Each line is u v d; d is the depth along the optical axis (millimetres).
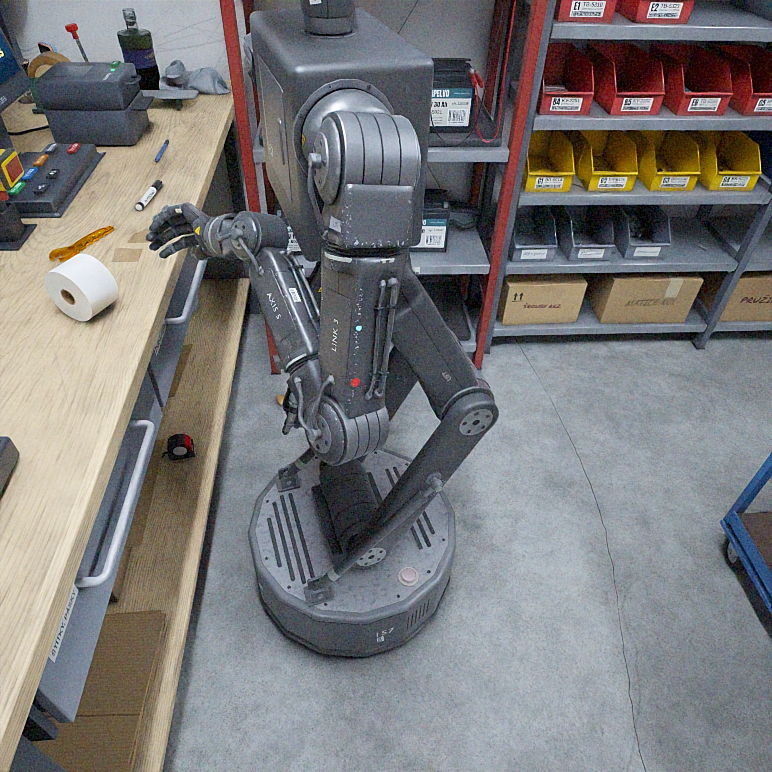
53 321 967
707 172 1970
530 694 1416
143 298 1021
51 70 1445
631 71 1913
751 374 2297
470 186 2253
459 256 1999
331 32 707
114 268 1087
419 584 1346
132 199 1290
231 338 2089
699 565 1681
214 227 830
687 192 1949
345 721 1362
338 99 626
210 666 1443
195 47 1873
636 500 1842
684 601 1600
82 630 716
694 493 1868
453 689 1419
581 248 2077
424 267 1952
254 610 1550
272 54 698
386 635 1371
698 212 2368
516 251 2066
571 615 1563
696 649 1505
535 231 2256
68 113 1431
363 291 639
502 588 1614
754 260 2148
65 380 866
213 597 1573
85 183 1341
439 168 2197
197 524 1528
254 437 1991
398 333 961
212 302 2244
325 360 714
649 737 1354
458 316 2315
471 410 1095
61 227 1192
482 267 1967
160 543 1484
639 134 1999
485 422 1133
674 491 1871
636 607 1584
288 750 1316
